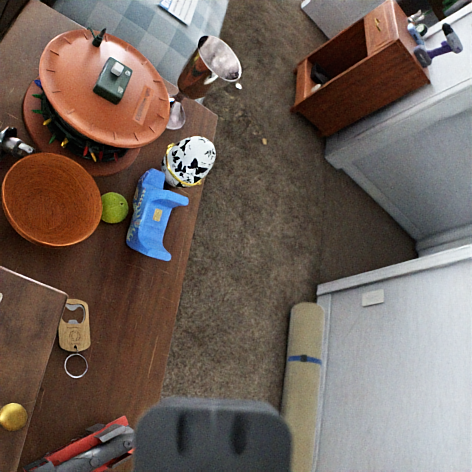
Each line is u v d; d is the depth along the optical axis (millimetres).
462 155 2118
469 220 2676
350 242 2376
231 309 1674
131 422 508
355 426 1658
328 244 2215
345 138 2279
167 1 769
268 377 1753
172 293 578
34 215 458
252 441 111
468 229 2699
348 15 2537
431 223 2821
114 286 522
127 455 454
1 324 324
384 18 1725
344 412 1726
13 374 324
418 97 1895
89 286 499
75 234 470
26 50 480
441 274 1546
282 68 2260
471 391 1311
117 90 444
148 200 500
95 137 436
